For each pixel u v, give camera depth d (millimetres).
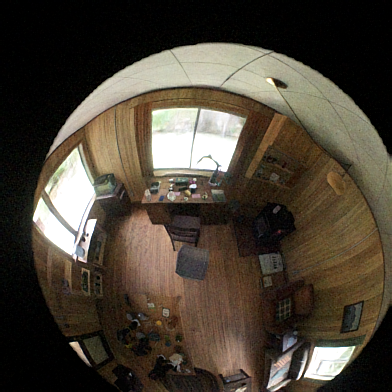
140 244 1799
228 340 1324
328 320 715
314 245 1527
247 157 1517
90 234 938
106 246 1513
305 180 1624
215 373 787
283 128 825
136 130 750
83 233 846
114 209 1624
